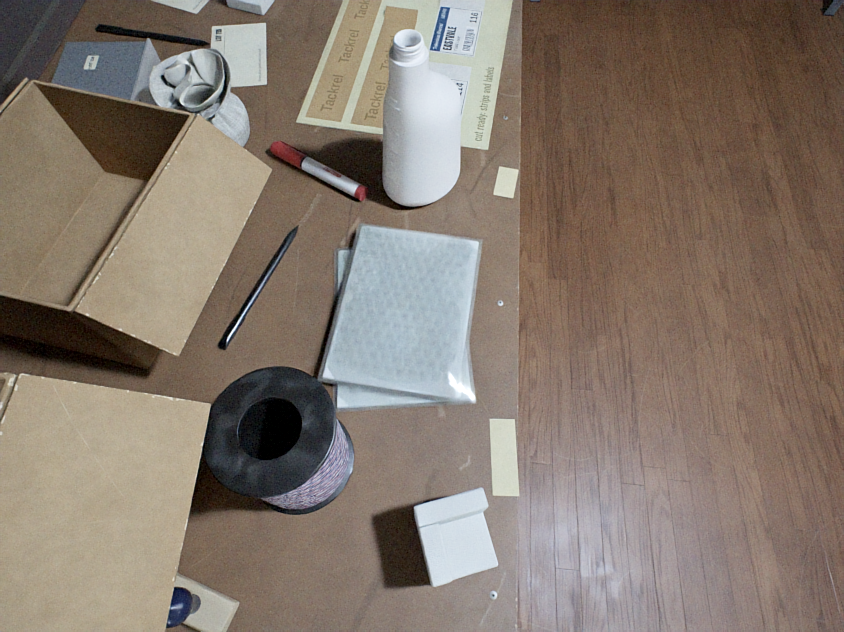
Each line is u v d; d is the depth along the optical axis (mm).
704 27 2096
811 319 1515
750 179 1748
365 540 451
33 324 468
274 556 445
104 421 310
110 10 767
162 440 324
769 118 1874
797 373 1440
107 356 511
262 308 551
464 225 602
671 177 1750
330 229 598
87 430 303
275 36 747
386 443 488
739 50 2035
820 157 1793
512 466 480
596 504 1280
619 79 1962
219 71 593
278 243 589
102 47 648
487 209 613
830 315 1522
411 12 761
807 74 1976
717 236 1644
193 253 472
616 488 1298
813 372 1442
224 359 525
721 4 2160
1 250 521
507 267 577
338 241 591
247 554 445
